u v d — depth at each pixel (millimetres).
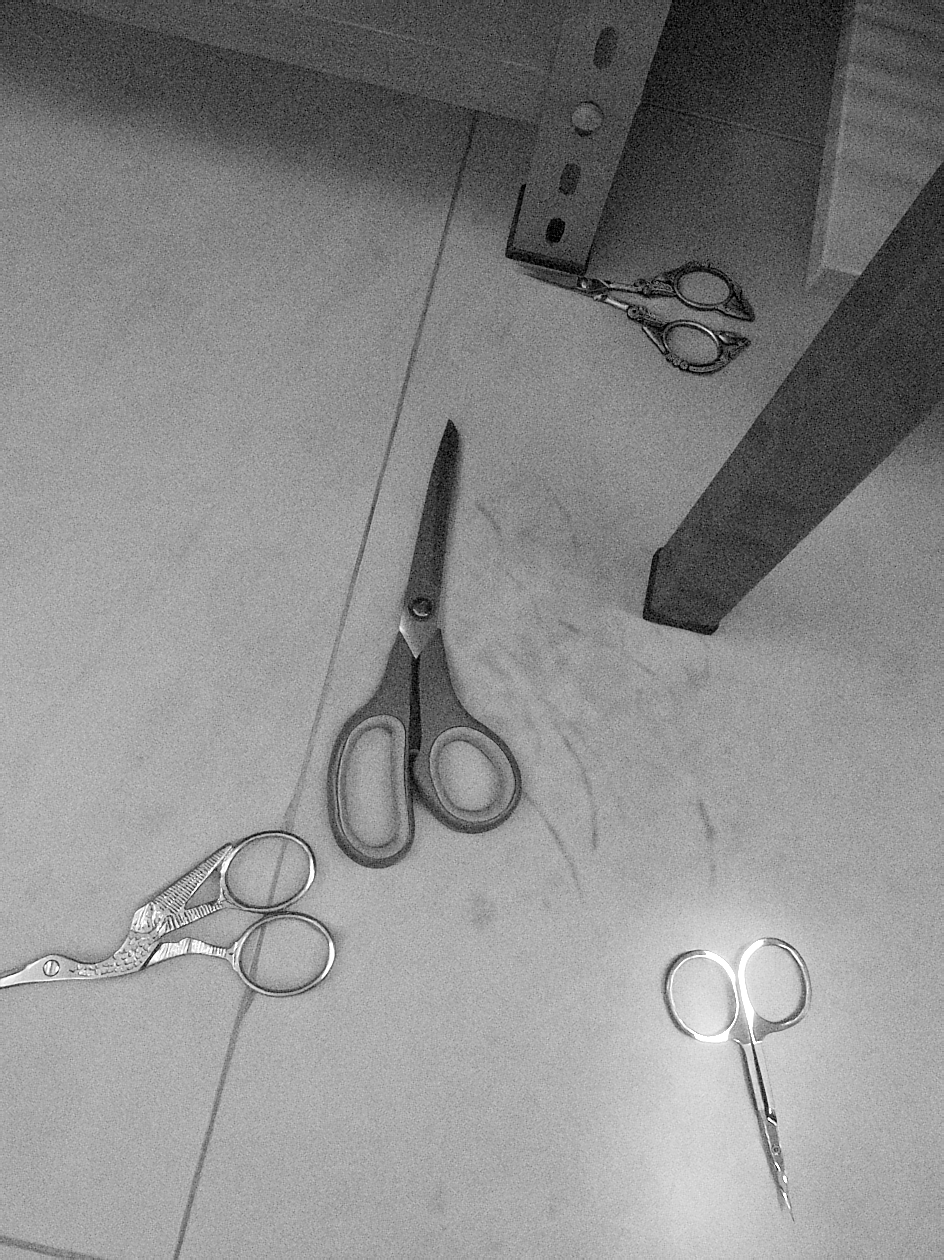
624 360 566
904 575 543
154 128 585
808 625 531
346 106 599
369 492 532
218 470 529
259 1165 441
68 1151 437
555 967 474
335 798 475
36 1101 441
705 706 514
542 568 528
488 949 474
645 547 536
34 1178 433
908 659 530
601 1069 463
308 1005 461
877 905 493
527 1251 440
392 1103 452
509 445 546
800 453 360
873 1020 478
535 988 470
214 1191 437
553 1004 469
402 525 529
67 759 483
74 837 473
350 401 546
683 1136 458
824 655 527
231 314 555
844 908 492
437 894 479
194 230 568
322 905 473
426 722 488
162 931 458
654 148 608
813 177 612
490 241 581
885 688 525
